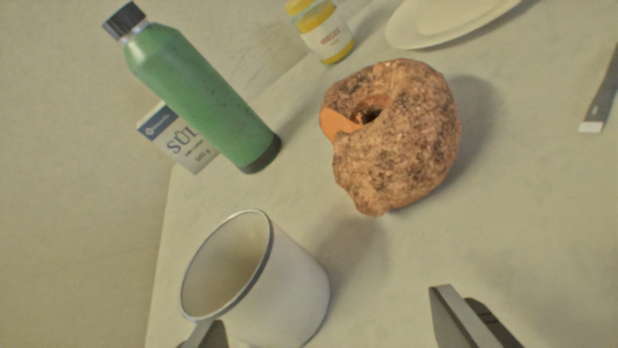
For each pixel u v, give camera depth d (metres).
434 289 0.106
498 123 0.281
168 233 0.502
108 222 0.724
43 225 0.683
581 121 0.240
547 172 0.229
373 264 0.260
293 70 0.667
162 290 0.407
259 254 0.293
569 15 0.319
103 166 0.667
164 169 0.709
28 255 0.702
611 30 0.278
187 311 0.225
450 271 0.222
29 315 0.767
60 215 0.684
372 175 0.235
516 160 0.249
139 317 0.870
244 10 0.618
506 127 0.274
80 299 0.790
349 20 0.675
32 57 0.551
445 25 0.428
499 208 0.231
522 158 0.247
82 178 0.664
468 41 0.386
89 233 0.722
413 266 0.239
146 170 0.698
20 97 0.571
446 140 0.239
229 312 0.203
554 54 0.297
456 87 0.344
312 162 0.405
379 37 0.536
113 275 0.788
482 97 0.313
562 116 0.251
